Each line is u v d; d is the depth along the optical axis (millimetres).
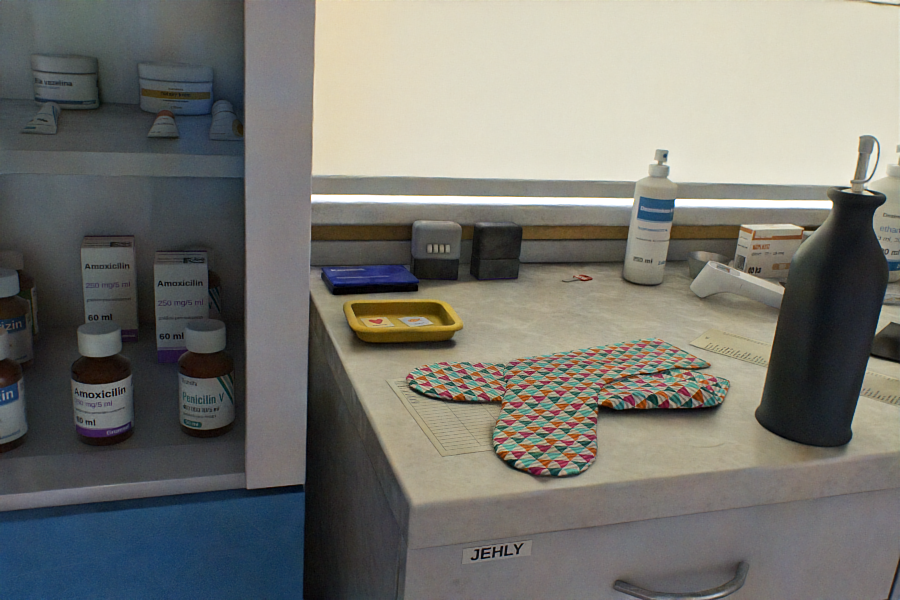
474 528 585
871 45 1246
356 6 999
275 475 692
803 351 683
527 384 751
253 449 678
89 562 666
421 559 607
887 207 1209
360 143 1055
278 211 620
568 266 1194
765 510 701
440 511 571
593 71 1121
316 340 976
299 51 588
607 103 1143
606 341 904
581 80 1120
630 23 1115
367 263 1116
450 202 1115
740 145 1232
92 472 686
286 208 621
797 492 674
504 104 1098
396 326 890
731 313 1036
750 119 1223
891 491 744
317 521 1009
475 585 630
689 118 1191
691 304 1060
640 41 1128
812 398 687
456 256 1071
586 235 1223
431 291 1029
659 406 733
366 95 1038
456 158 1102
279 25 578
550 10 1075
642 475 627
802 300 678
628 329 948
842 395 684
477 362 818
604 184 1174
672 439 688
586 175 1170
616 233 1237
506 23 1063
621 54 1126
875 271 654
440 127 1081
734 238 1298
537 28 1078
